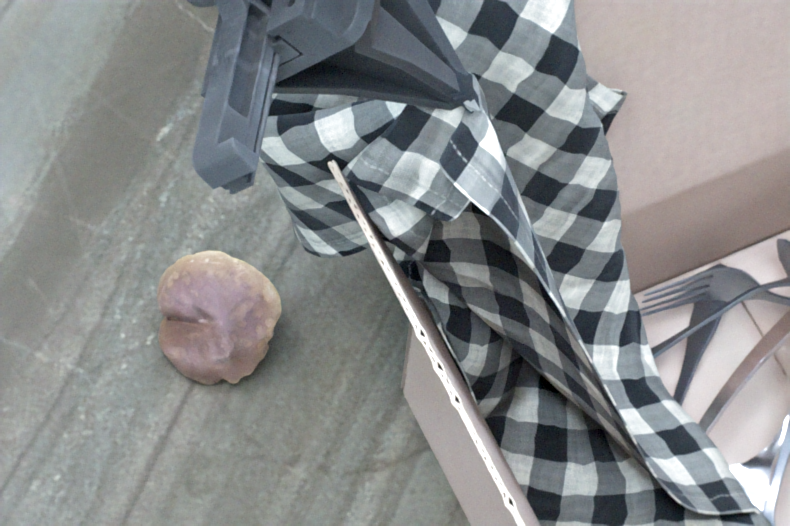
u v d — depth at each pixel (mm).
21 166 1060
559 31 840
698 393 1020
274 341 1027
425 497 997
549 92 857
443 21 830
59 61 1087
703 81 926
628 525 965
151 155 1067
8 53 1088
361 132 793
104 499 989
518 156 886
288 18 679
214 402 1012
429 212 785
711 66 922
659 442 954
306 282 1041
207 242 1048
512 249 850
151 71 1087
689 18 896
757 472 997
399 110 784
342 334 1030
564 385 903
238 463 1000
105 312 1029
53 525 982
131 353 1021
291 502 993
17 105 1075
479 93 757
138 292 1034
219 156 657
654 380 985
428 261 879
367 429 1010
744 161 974
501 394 979
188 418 1008
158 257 1043
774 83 947
